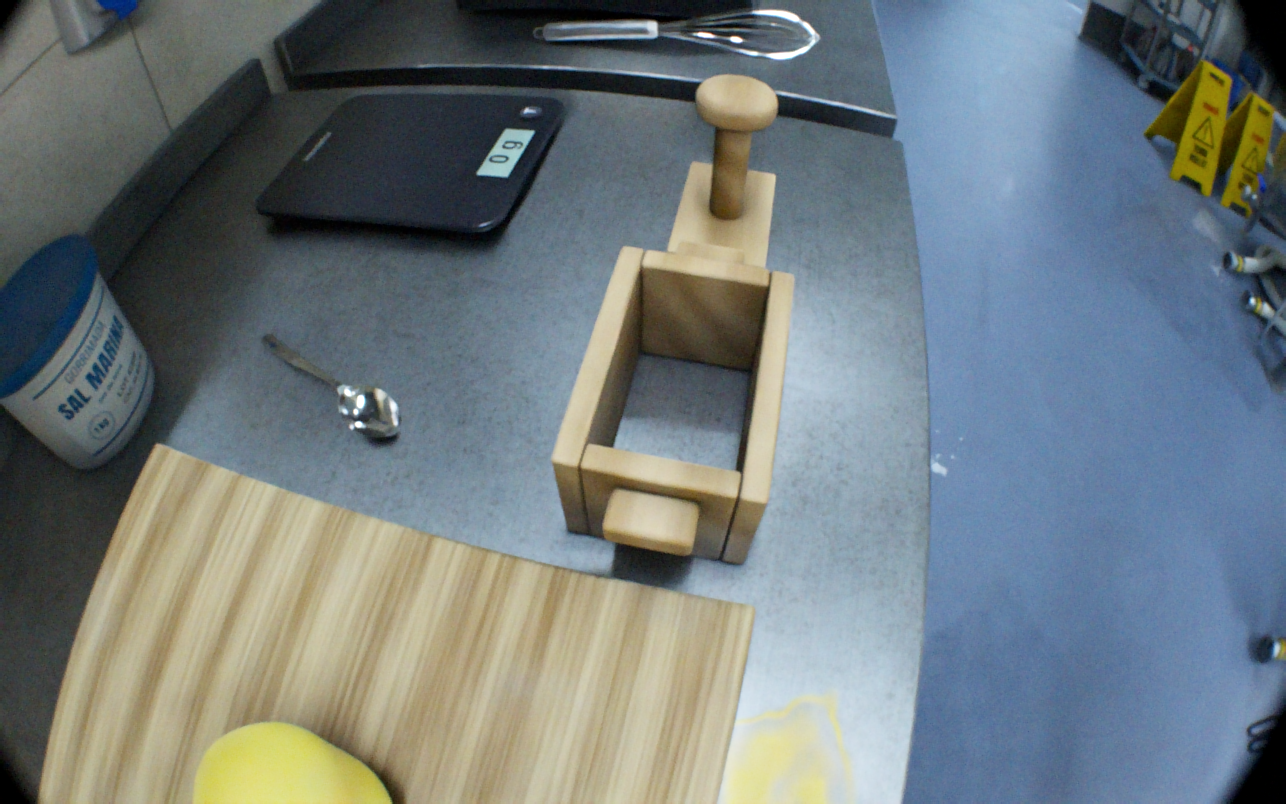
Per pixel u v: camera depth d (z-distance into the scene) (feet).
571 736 0.789
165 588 0.879
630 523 0.850
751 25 2.022
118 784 0.666
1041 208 6.125
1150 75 8.207
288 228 1.509
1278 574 3.530
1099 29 9.322
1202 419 4.543
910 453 1.129
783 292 1.034
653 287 1.108
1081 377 4.833
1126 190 6.527
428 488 1.105
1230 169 7.477
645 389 1.214
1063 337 5.084
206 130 1.704
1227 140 6.520
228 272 1.431
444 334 1.294
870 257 1.407
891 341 1.272
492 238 1.447
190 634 0.839
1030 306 5.285
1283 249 6.300
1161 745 2.987
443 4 2.300
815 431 1.159
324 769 0.607
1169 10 7.316
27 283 0.949
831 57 1.969
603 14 2.147
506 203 1.425
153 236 1.550
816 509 1.075
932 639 3.712
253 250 1.471
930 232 5.795
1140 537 3.961
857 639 0.946
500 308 1.329
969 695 3.474
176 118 1.630
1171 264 5.760
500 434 1.165
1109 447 4.433
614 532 0.851
